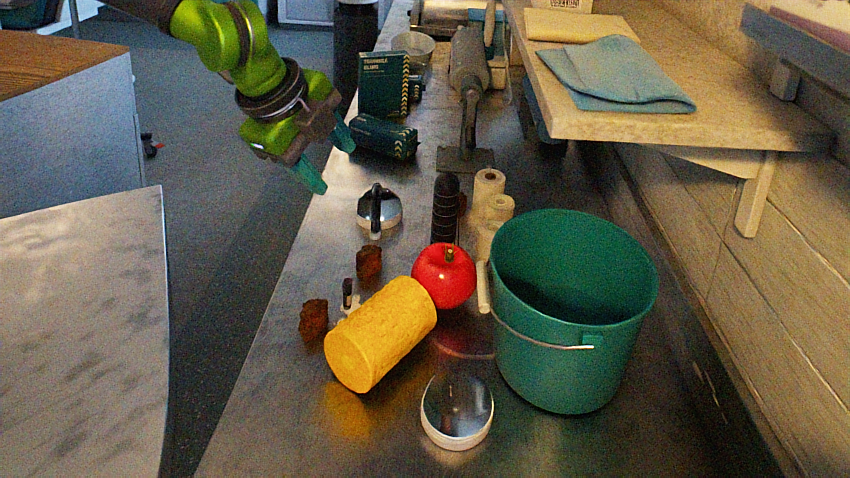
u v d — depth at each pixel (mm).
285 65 550
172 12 489
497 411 673
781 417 580
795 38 349
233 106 3309
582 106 503
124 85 2004
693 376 712
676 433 670
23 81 1668
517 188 1139
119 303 749
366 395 677
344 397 673
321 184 622
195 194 2465
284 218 2364
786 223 580
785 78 568
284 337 746
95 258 822
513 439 643
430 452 621
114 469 583
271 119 544
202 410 1560
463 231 993
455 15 2006
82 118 1841
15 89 1617
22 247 843
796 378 557
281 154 553
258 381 684
